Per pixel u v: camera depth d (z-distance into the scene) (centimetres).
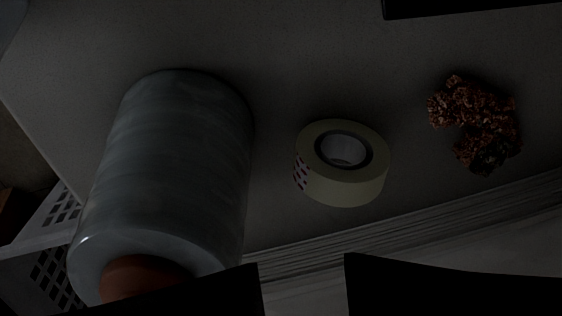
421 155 42.8
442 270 7.1
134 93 40.2
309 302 45.4
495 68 39.4
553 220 40.4
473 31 38.3
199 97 38.7
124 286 30.4
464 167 43.1
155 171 33.1
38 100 43.0
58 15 39.8
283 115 42.0
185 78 39.9
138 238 30.3
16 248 120.9
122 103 40.9
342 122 41.4
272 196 45.3
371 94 40.8
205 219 31.7
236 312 8.5
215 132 36.9
